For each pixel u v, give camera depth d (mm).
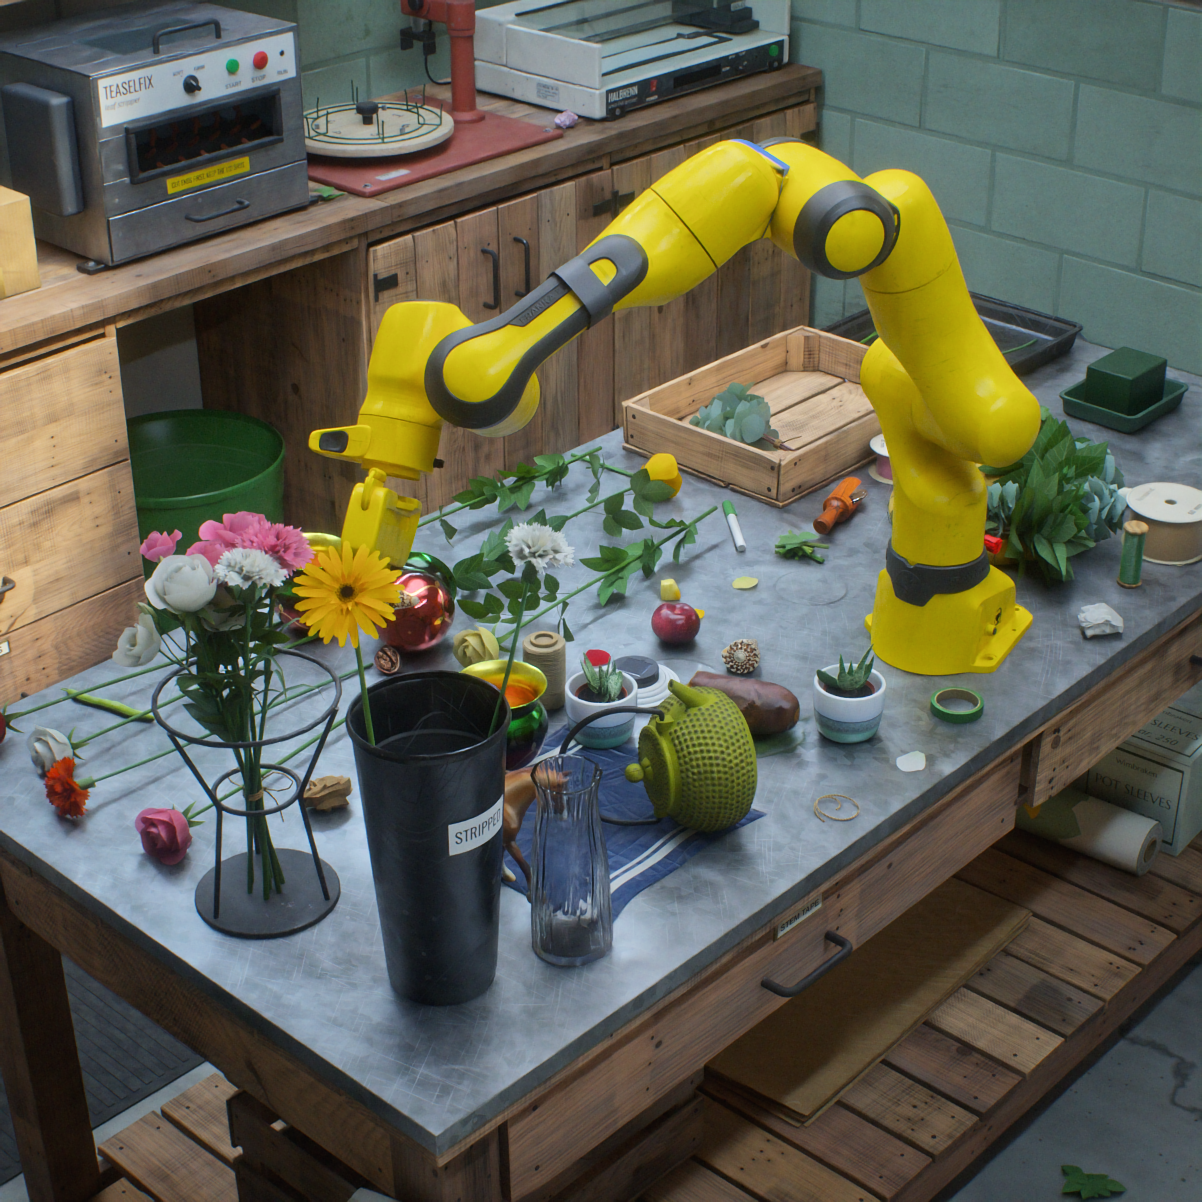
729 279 5002
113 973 2300
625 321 4768
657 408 3135
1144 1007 3371
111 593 3919
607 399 4812
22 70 3763
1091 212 4656
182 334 4599
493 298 4424
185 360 4629
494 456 4590
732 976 2191
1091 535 2760
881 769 2366
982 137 4782
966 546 2485
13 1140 3105
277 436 4394
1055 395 3284
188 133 3945
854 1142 2801
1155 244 4571
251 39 3851
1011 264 4856
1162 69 4406
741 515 2923
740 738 2183
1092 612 2615
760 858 2220
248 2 4464
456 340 2097
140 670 2563
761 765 2375
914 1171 2751
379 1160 2035
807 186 2173
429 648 2568
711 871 2200
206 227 3916
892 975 3078
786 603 2703
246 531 1983
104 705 2478
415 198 4163
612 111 4601
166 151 3898
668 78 4707
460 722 1989
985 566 2524
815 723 2452
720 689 2420
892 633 2558
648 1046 2114
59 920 2351
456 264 4310
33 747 2357
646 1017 2057
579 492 2988
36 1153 2649
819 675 2407
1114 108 4520
